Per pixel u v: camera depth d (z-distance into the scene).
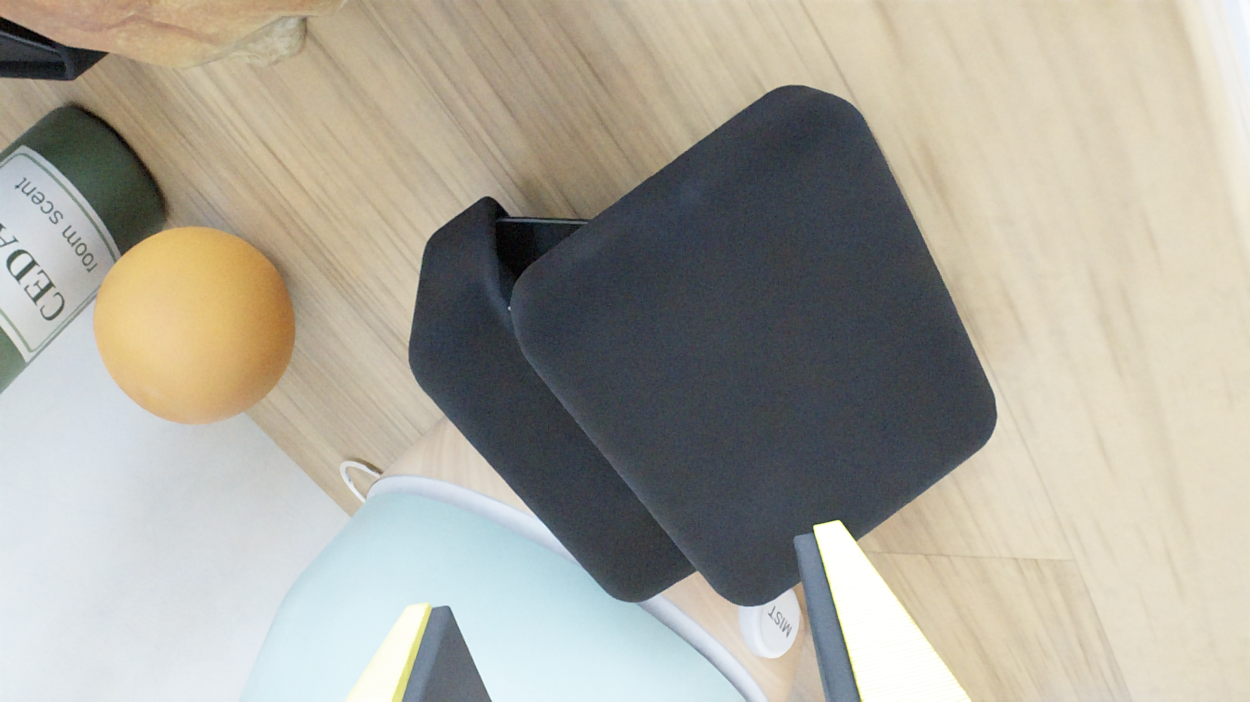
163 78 0.191
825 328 0.109
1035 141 0.100
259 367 0.209
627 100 0.129
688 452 0.112
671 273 0.102
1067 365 0.122
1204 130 0.088
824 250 0.105
